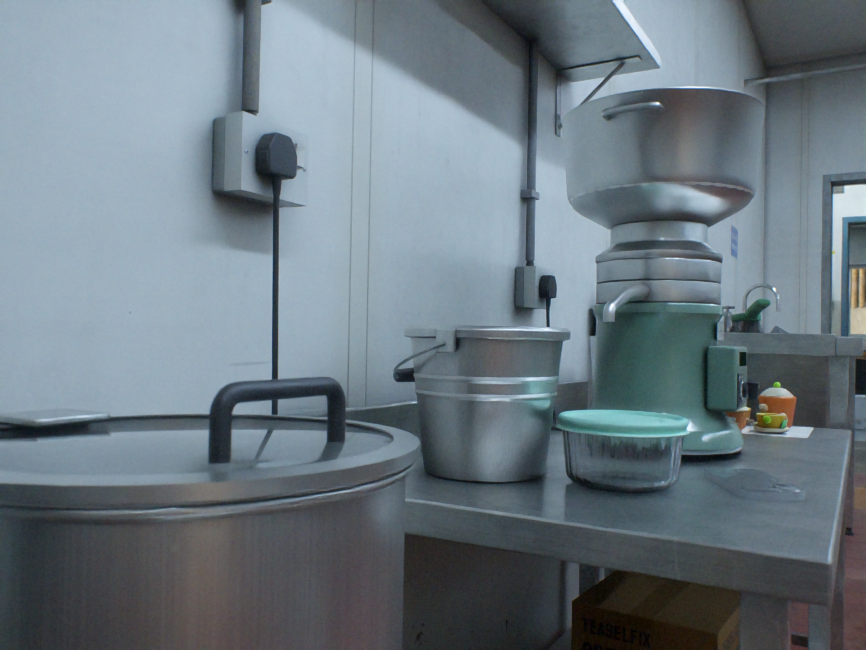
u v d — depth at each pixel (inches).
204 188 32.71
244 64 33.93
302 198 35.58
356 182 42.46
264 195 33.40
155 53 30.38
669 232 46.10
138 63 29.68
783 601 25.96
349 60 41.77
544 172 67.29
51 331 26.62
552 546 29.19
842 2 172.71
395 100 45.89
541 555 29.42
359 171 42.70
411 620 48.17
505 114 59.89
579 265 75.81
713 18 140.19
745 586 25.67
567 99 72.26
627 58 66.23
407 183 47.19
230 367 34.16
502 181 59.53
